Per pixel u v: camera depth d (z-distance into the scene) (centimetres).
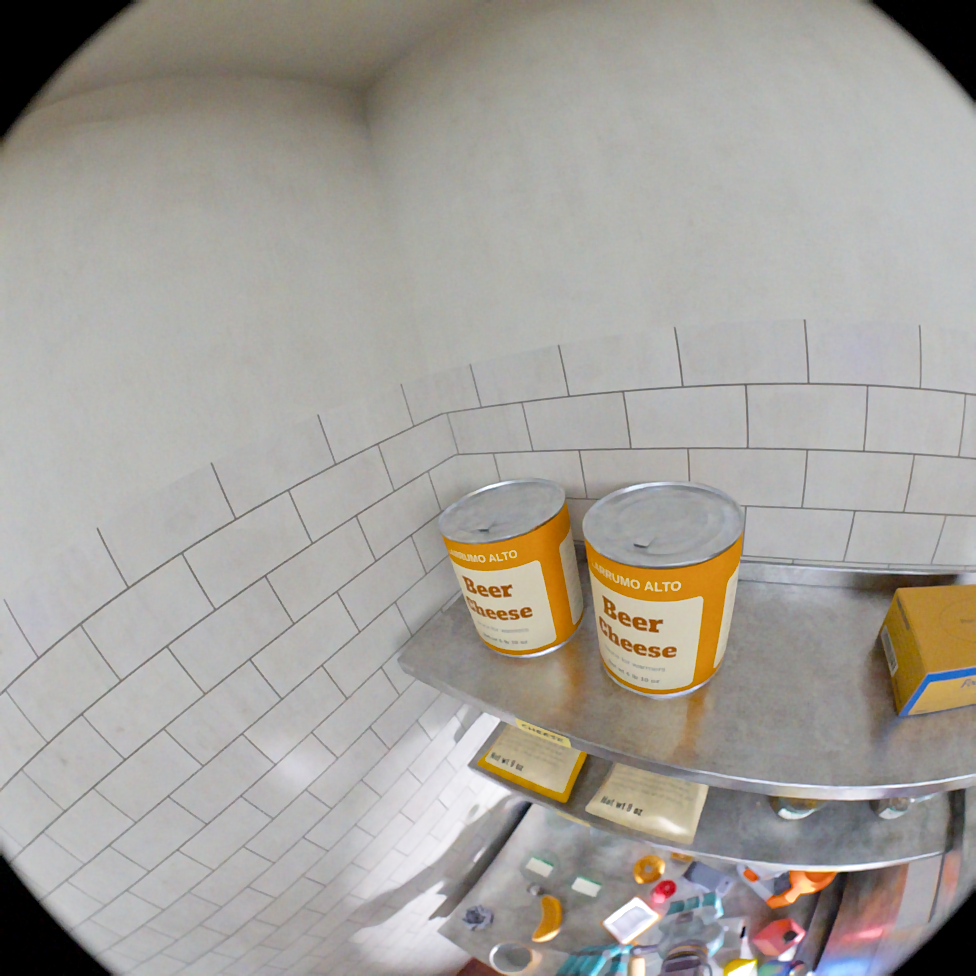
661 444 44.0
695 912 30.2
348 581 48.3
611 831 42.5
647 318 37.8
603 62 21.9
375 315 49.4
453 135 36.4
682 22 13.3
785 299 27.7
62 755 11.6
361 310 47.3
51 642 15.0
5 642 9.4
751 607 38.9
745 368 33.9
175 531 29.1
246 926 20.8
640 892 53.4
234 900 22.1
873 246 18.3
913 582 27.0
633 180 30.0
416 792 57.4
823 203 19.6
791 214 22.6
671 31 15.0
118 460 23.4
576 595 44.2
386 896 46.9
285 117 28.7
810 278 24.9
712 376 36.6
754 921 31.5
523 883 64.0
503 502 45.1
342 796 44.0
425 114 35.9
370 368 49.8
